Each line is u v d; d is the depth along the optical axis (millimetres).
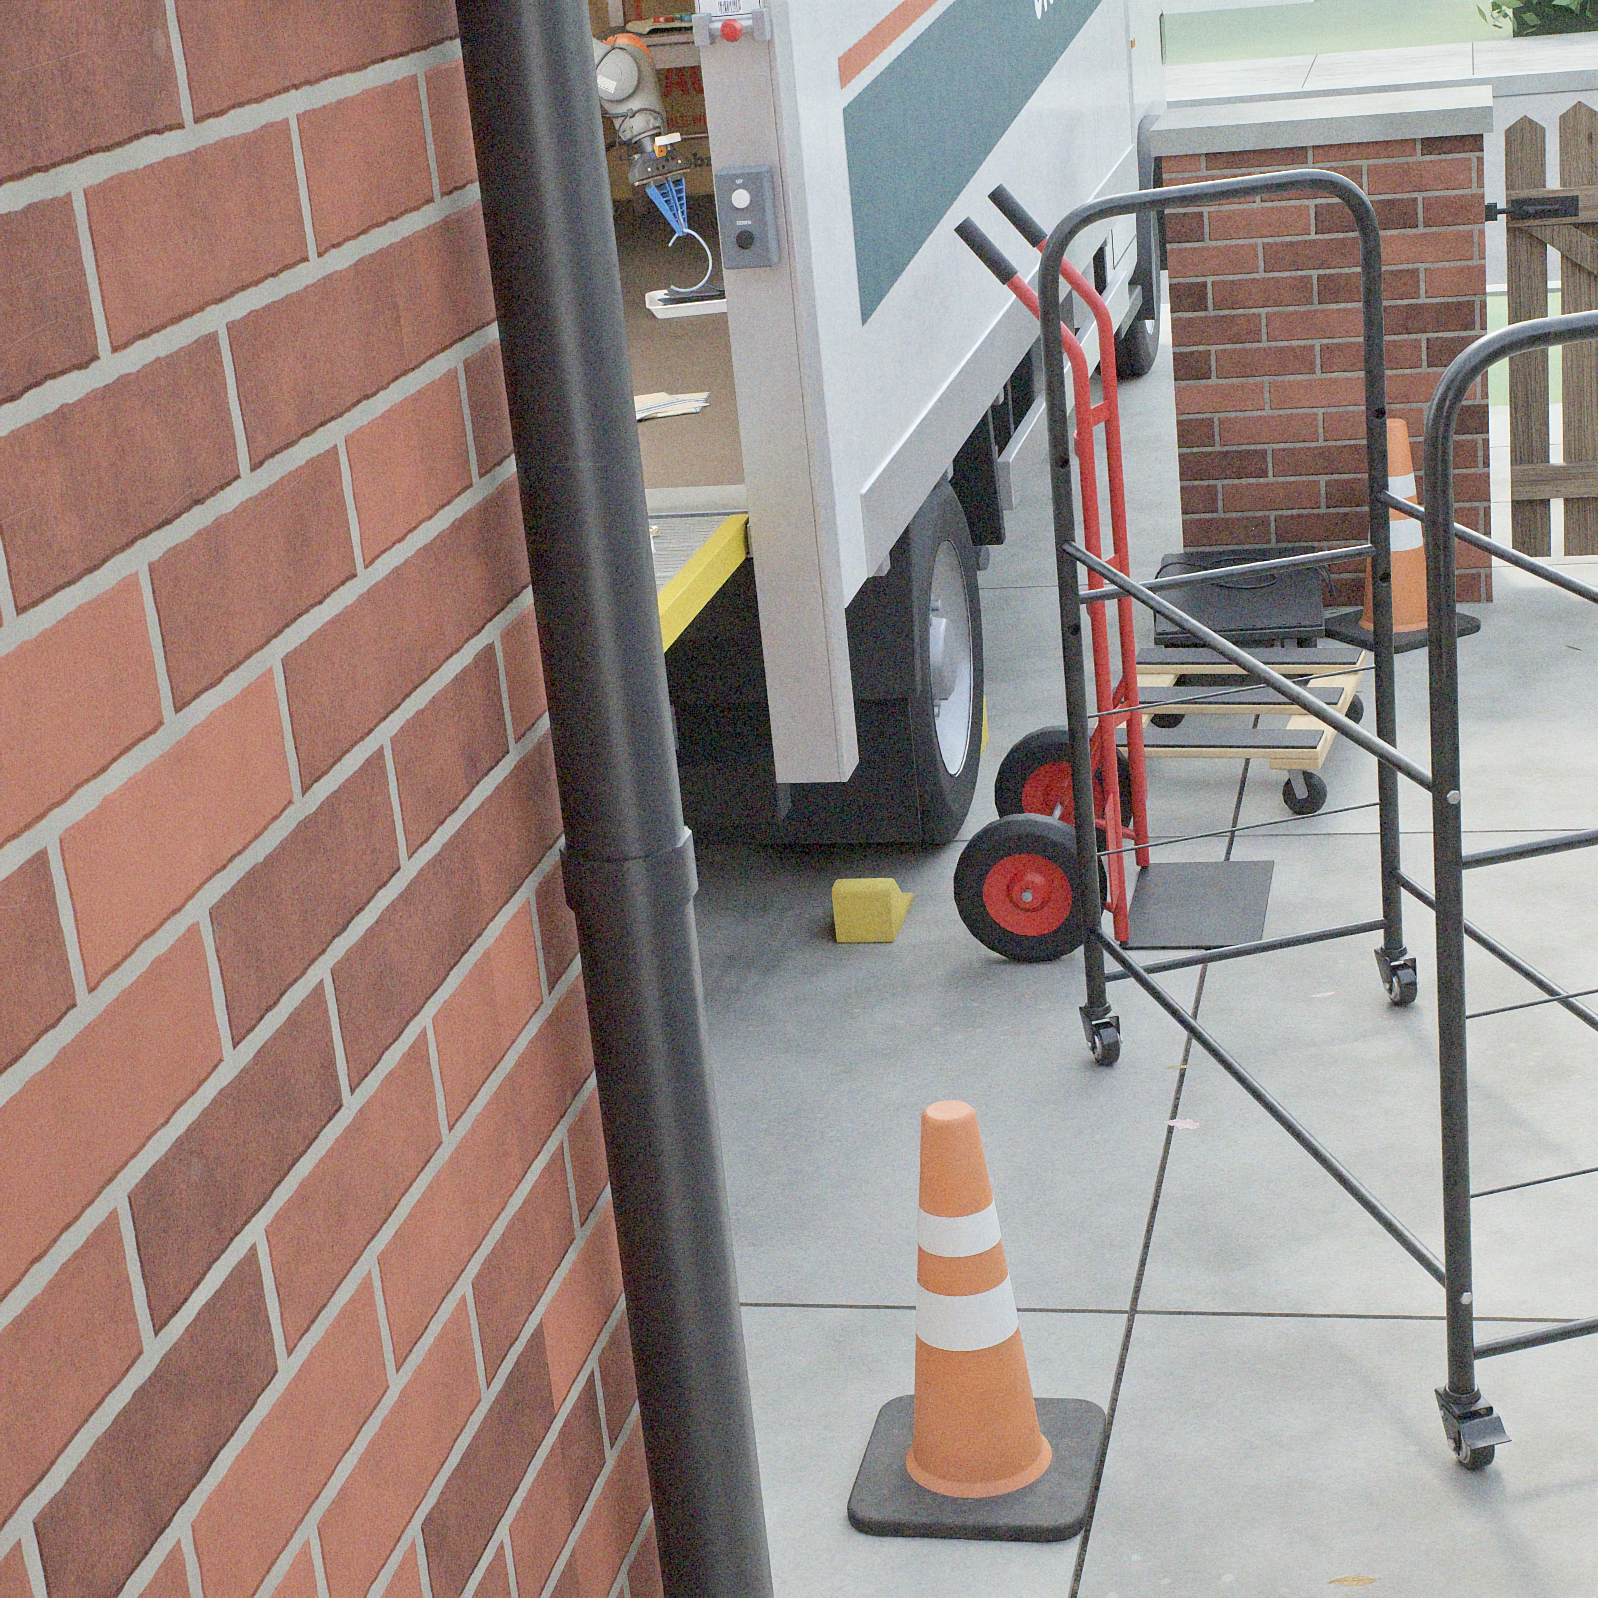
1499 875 4926
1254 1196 3927
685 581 3804
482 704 1567
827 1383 3576
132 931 1158
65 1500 1095
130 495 1164
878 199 4439
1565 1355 3473
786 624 4098
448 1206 1501
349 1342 1368
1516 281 6332
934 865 5232
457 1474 1506
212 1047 1228
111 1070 1138
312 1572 1320
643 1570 1827
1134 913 4906
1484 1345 3256
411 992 1456
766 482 4033
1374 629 4296
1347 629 6279
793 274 3926
